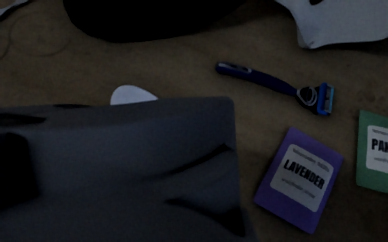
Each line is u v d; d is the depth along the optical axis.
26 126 0.065
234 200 0.079
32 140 0.062
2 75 0.326
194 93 0.370
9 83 0.324
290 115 0.389
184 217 0.051
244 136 0.364
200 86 0.375
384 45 0.475
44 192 0.064
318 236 0.340
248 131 0.367
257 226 0.328
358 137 0.393
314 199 0.338
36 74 0.335
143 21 0.356
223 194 0.072
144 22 0.358
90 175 0.064
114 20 0.342
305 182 0.339
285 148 0.358
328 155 0.366
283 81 0.387
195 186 0.066
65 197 0.063
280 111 0.388
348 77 0.434
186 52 0.388
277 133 0.375
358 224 0.356
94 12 0.326
